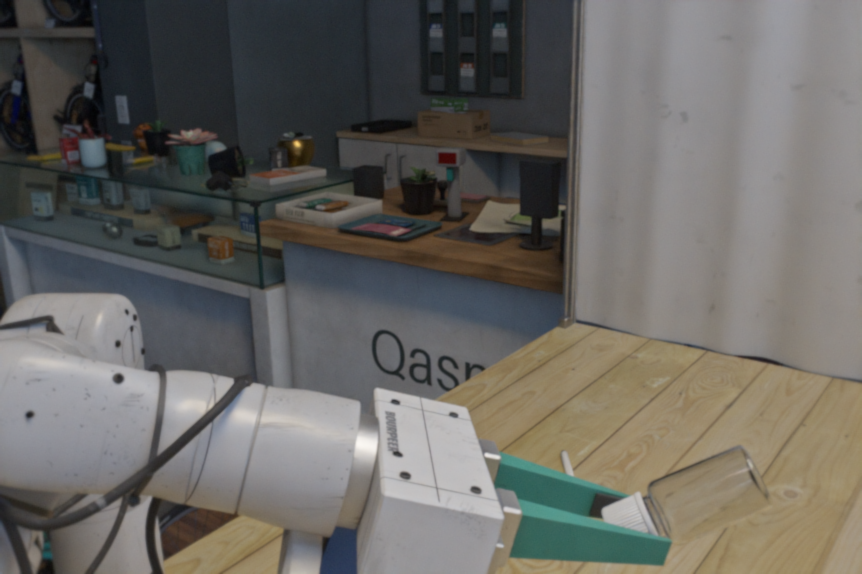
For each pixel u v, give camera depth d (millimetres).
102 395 418
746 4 1309
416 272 2112
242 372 2638
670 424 1218
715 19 1347
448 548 415
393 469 431
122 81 3776
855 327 1334
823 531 963
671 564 910
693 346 1719
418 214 2333
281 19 4150
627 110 1471
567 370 1409
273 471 433
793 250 1367
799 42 1288
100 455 417
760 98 1330
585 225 1580
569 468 1088
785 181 1353
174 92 3731
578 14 1445
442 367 2138
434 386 2171
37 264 3237
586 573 898
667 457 1129
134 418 422
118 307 712
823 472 1085
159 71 3653
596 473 1093
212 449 430
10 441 400
